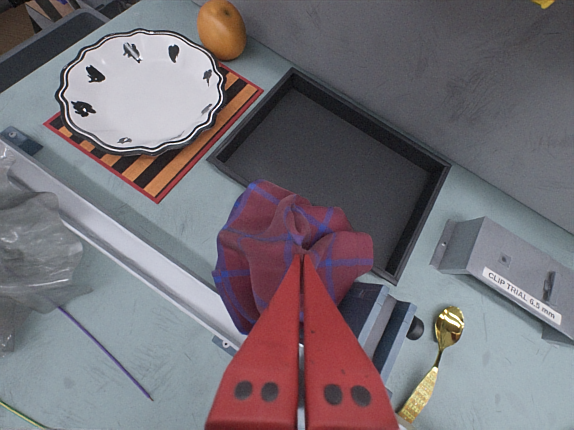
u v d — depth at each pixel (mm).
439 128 306
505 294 242
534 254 260
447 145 320
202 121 278
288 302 87
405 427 199
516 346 272
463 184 331
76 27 522
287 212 166
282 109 327
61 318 227
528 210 331
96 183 270
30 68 496
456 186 328
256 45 362
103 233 225
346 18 261
